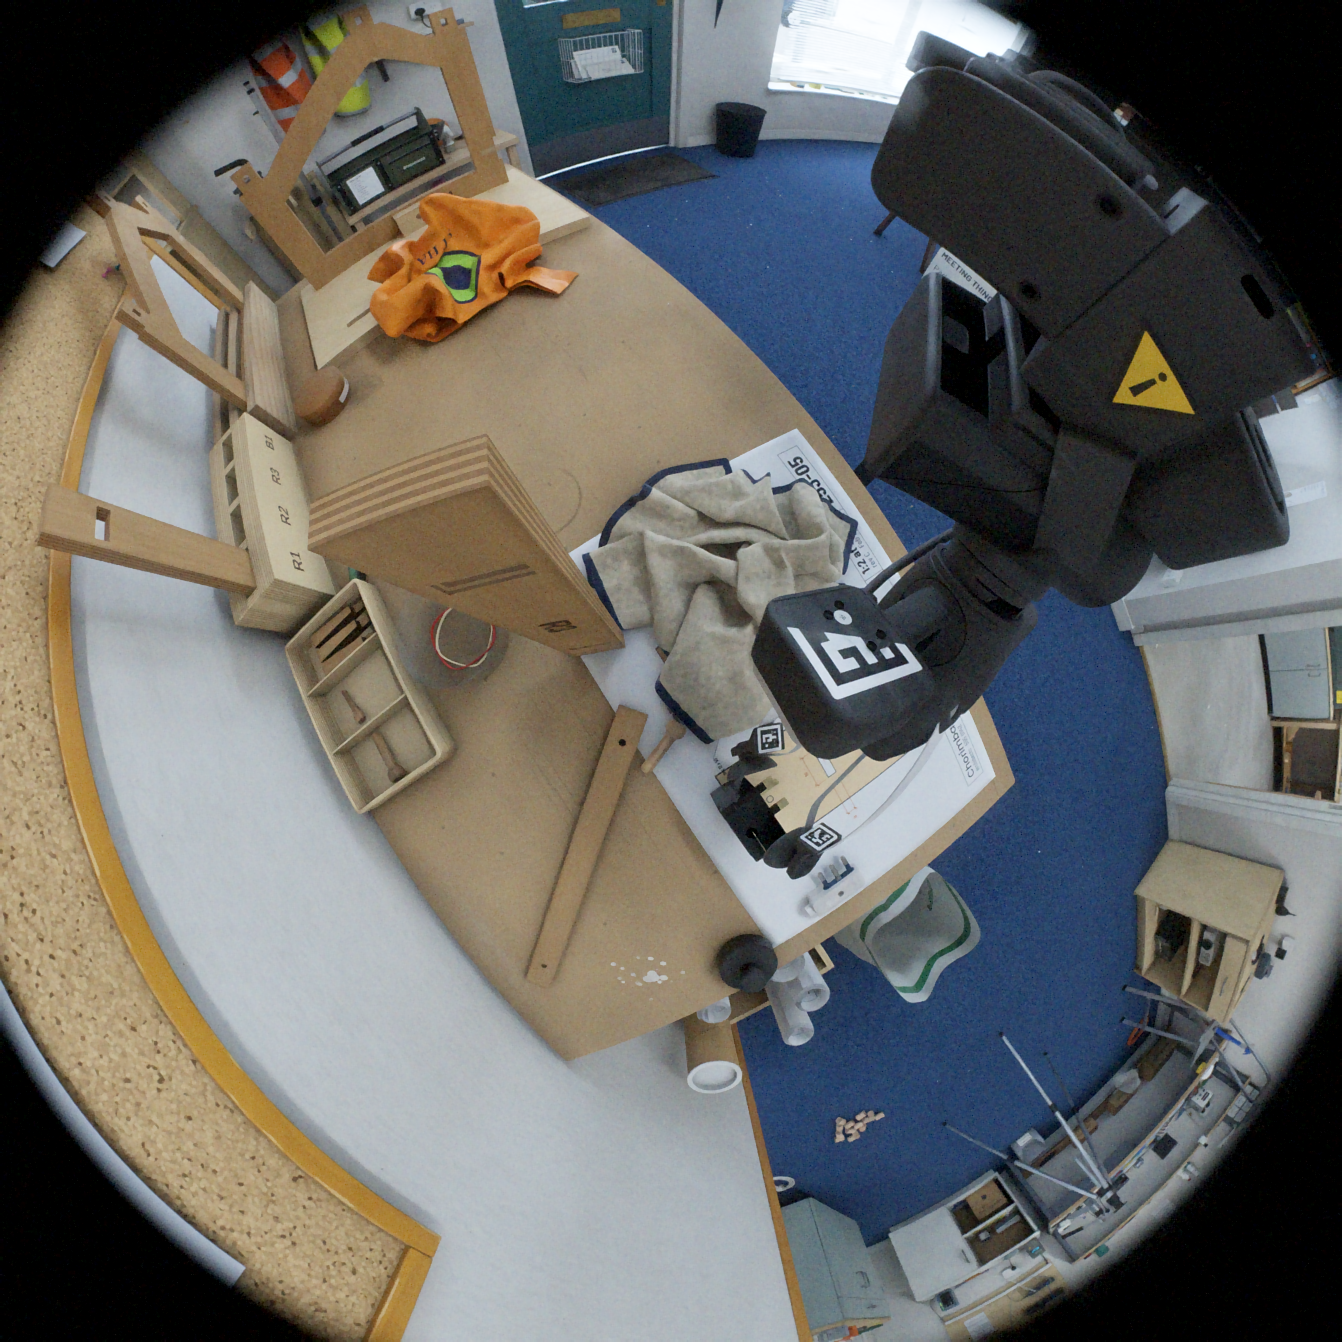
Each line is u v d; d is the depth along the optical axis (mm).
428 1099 194
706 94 841
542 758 357
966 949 615
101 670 127
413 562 93
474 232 320
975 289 989
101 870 80
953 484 85
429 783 356
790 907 353
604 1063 408
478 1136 196
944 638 136
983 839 1106
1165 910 945
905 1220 1017
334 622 340
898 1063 1080
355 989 218
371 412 366
